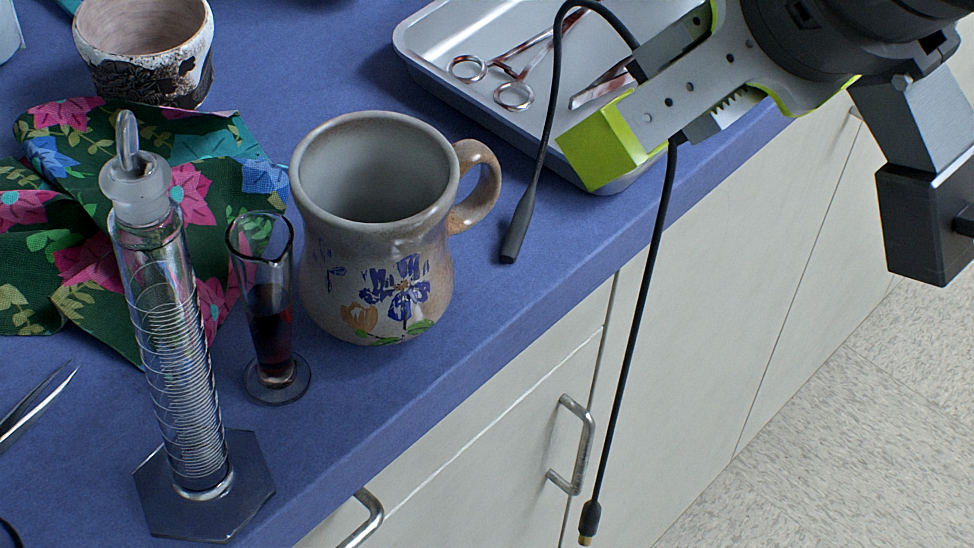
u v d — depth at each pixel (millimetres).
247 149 683
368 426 567
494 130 698
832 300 1439
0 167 649
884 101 388
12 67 717
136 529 524
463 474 809
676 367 1070
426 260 552
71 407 563
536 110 721
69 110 667
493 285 629
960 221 391
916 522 1593
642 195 681
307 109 710
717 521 1574
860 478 1632
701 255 943
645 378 1014
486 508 885
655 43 414
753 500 1599
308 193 553
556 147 658
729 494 1602
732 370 1243
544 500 987
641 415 1070
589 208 671
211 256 610
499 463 852
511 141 693
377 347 598
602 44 767
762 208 999
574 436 952
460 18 756
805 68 391
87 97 663
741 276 1067
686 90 379
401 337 573
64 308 582
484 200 596
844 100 1007
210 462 508
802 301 1315
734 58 389
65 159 647
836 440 1671
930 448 1672
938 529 1588
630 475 1161
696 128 422
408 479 740
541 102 726
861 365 1761
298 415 568
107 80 649
